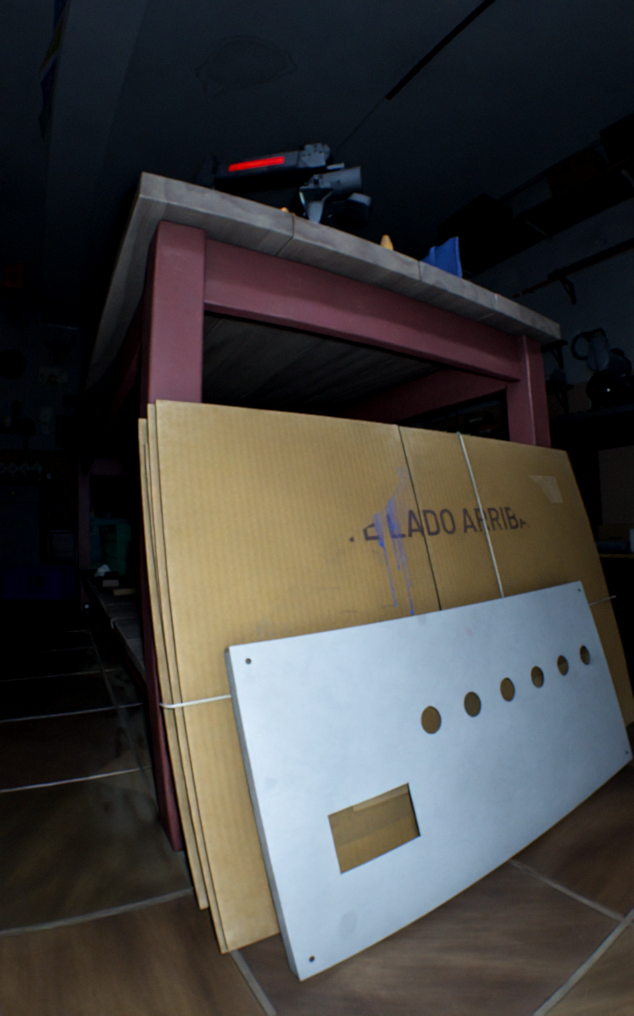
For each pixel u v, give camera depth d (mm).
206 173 854
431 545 549
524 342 826
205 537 410
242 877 325
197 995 259
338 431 531
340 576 469
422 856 365
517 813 433
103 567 1592
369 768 380
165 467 412
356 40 1630
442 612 495
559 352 2495
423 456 593
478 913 340
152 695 467
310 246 553
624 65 1564
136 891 375
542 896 348
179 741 350
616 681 669
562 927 304
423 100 1988
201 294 496
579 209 2181
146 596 471
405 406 1150
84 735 738
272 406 1345
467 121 2115
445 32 1558
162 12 1407
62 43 1316
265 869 335
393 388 1195
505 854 405
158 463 414
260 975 283
